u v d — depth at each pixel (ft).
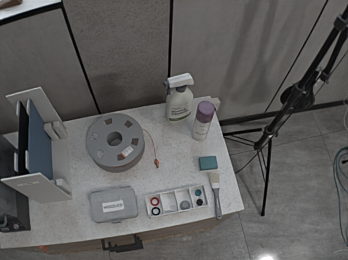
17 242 2.762
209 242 4.799
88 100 4.027
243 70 4.137
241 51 3.699
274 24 3.266
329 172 5.379
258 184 5.263
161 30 3.074
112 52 3.234
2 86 3.211
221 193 3.087
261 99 5.119
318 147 5.618
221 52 3.650
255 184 5.263
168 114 3.282
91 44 3.024
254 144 4.915
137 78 3.820
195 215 2.981
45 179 2.279
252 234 4.860
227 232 4.877
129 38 3.084
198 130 3.111
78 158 3.218
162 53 3.452
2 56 2.754
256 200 5.131
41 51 2.895
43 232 2.835
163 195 3.055
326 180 5.304
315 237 4.807
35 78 3.280
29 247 2.983
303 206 5.077
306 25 3.342
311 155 5.536
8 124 4.038
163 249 4.735
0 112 3.696
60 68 3.250
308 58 4.101
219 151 3.296
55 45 2.878
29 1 2.368
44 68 3.165
